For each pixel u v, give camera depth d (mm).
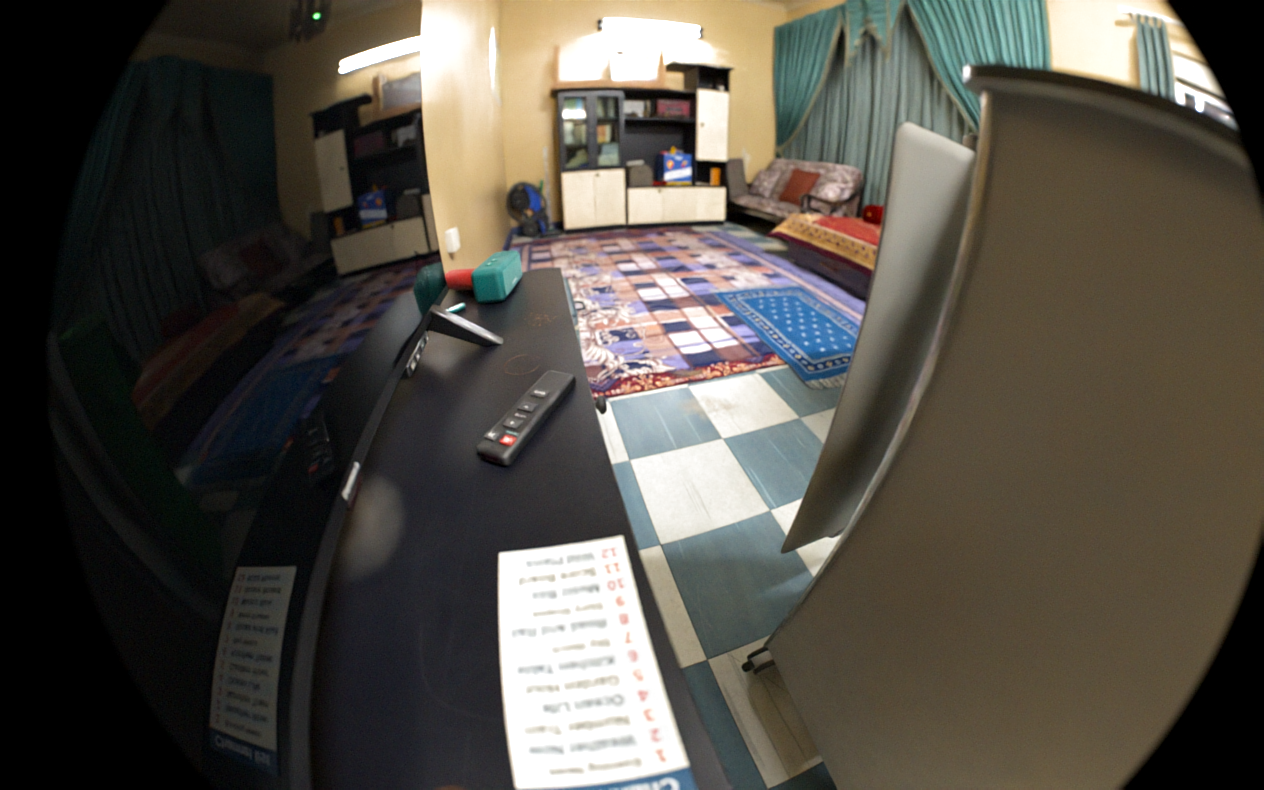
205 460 79
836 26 2501
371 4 183
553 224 4034
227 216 96
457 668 174
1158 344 61
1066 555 106
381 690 141
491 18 1998
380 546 246
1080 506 103
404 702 140
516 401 440
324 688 122
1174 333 51
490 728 142
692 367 1487
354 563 225
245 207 111
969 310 176
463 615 210
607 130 3389
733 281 2408
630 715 162
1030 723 82
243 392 117
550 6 2623
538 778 118
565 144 3275
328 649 151
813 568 741
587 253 3051
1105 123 58
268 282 143
